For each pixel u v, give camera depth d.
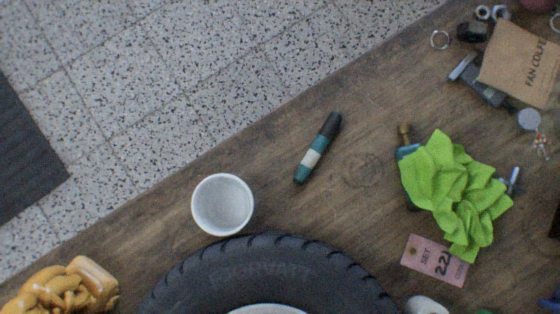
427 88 0.803
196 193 0.700
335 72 0.804
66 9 1.740
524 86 0.797
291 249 0.674
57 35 1.730
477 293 0.770
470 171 0.761
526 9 0.794
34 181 1.672
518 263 0.775
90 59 1.722
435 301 0.768
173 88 1.715
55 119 1.699
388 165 0.789
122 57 1.724
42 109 1.702
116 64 1.721
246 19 1.743
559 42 0.813
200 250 0.698
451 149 0.731
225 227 0.753
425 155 0.738
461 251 0.752
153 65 1.722
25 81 1.712
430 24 0.814
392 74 0.804
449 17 0.815
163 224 0.776
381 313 0.666
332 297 0.665
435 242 0.776
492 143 0.795
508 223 0.782
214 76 1.721
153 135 1.697
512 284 0.772
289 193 0.783
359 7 1.752
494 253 0.777
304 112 0.797
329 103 0.798
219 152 0.788
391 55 0.808
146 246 0.772
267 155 0.789
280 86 1.719
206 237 0.775
